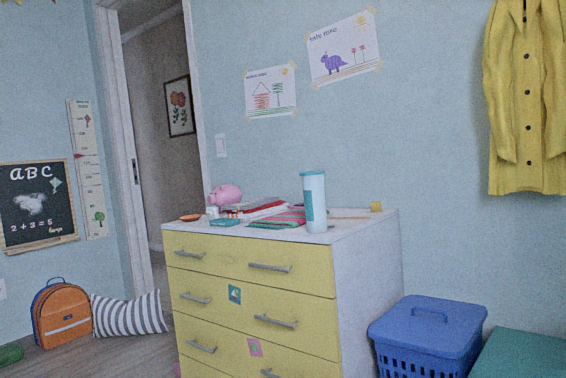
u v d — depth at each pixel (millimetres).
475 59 1135
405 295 1387
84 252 2594
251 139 1768
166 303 2866
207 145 1974
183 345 1525
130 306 2312
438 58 1201
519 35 962
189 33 1925
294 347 1133
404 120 1299
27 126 2343
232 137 1847
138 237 2677
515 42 968
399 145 1323
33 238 2346
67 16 2524
